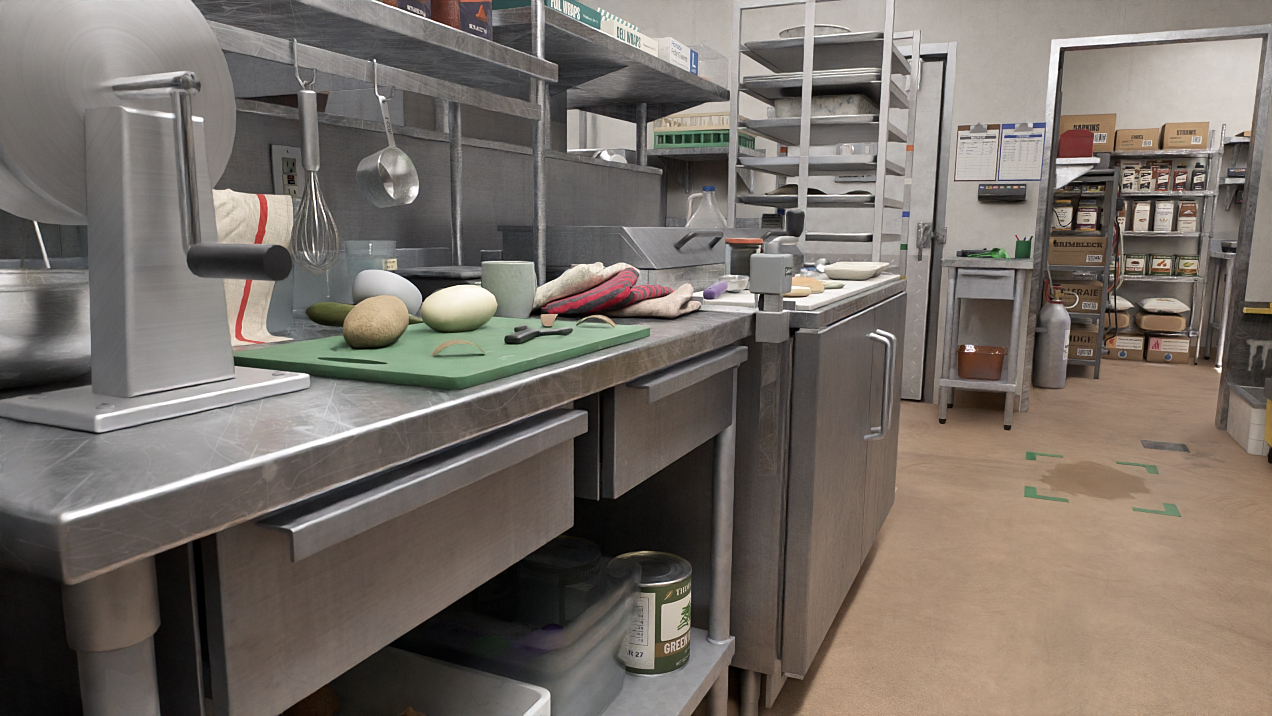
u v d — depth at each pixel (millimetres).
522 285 1338
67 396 665
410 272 1594
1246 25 4308
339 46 1382
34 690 1170
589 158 2481
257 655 594
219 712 583
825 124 2767
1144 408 5146
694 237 1889
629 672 1537
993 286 4447
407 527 731
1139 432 4526
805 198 2805
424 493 695
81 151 660
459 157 1795
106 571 462
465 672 1251
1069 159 5472
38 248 1130
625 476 1135
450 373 795
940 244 5062
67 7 642
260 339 1095
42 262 1109
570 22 1849
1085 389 5745
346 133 1615
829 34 2844
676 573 1558
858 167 2918
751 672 1799
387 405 712
